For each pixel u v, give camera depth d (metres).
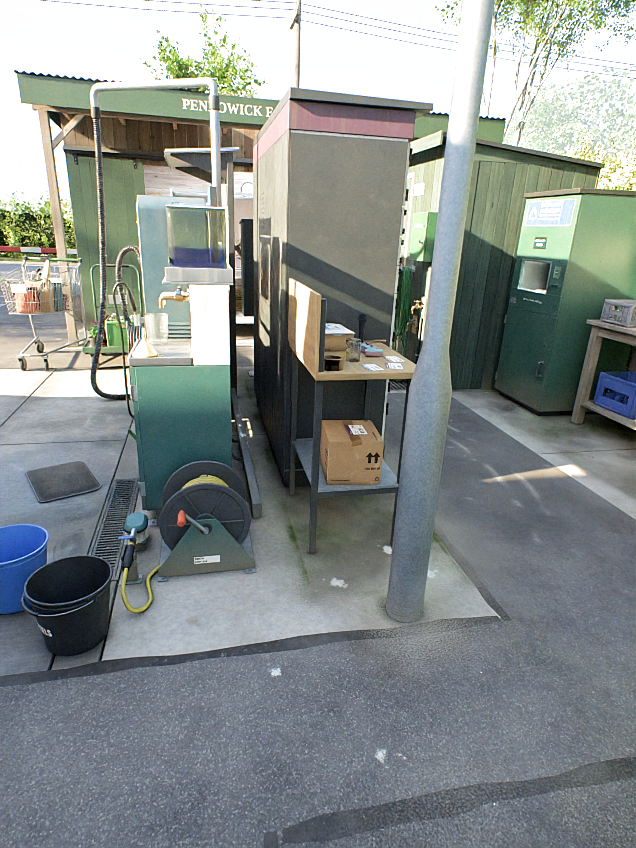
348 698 1.761
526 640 2.049
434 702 1.761
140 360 2.382
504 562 2.531
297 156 2.531
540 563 2.536
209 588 2.263
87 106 5.555
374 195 2.667
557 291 4.266
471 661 1.936
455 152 1.551
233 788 1.469
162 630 2.021
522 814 1.438
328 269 2.749
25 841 1.332
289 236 2.651
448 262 1.654
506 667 1.917
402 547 2.010
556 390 4.543
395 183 2.668
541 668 1.920
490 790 1.494
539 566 2.512
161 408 2.482
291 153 2.521
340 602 2.211
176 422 2.521
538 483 3.361
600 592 2.348
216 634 2.011
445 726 1.678
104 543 2.547
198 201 2.658
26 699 1.714
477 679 1.859
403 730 1.658
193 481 2.421
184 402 2.494
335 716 1.695
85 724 1.637
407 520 1.963
